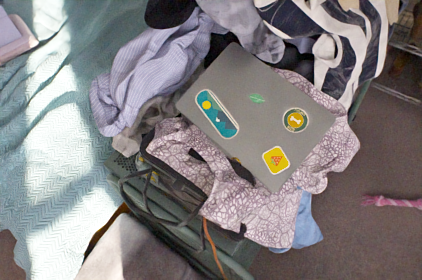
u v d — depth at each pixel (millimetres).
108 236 1139
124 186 852
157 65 768
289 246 764
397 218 1438
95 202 1093
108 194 1125
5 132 1115
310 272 1354
